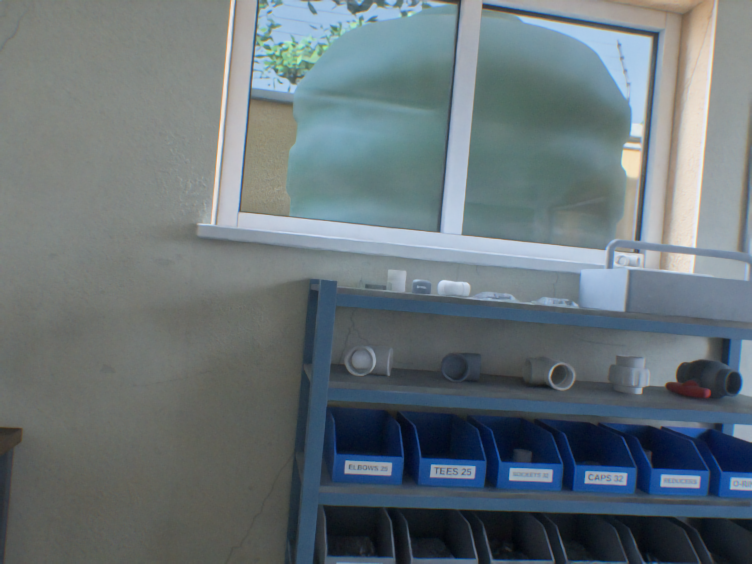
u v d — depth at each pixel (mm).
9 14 1466
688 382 1569
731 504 1464
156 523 1538
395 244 1576
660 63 1898
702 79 1789
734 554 1616
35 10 1475
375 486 1340
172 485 1542
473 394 1360
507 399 1372
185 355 1542
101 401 1513
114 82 1506
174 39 1526
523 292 1678
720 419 1455
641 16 1876
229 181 1693
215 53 1542
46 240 1487
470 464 1389
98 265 1507
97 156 1502
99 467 1515
